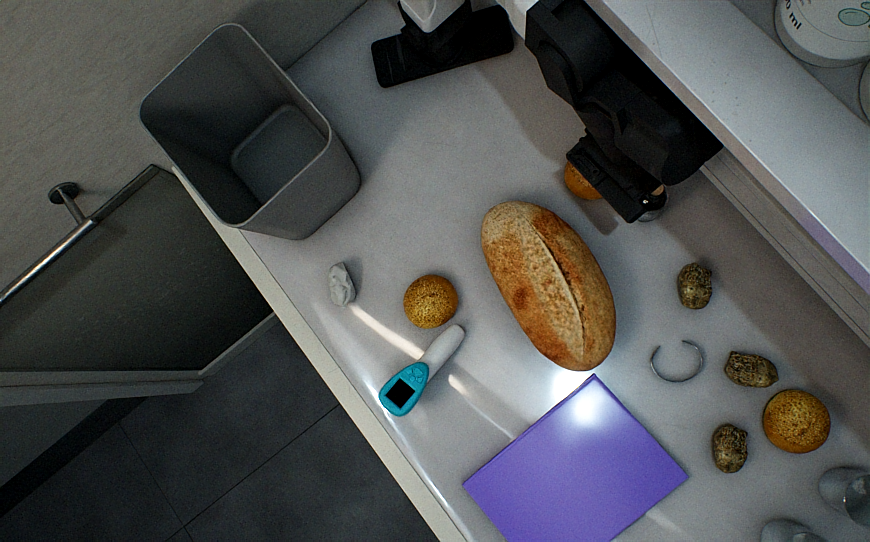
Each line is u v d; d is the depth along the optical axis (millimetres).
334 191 875
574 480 839
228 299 1580
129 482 1967
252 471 1896
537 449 852
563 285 800
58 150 839
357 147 958
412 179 936
